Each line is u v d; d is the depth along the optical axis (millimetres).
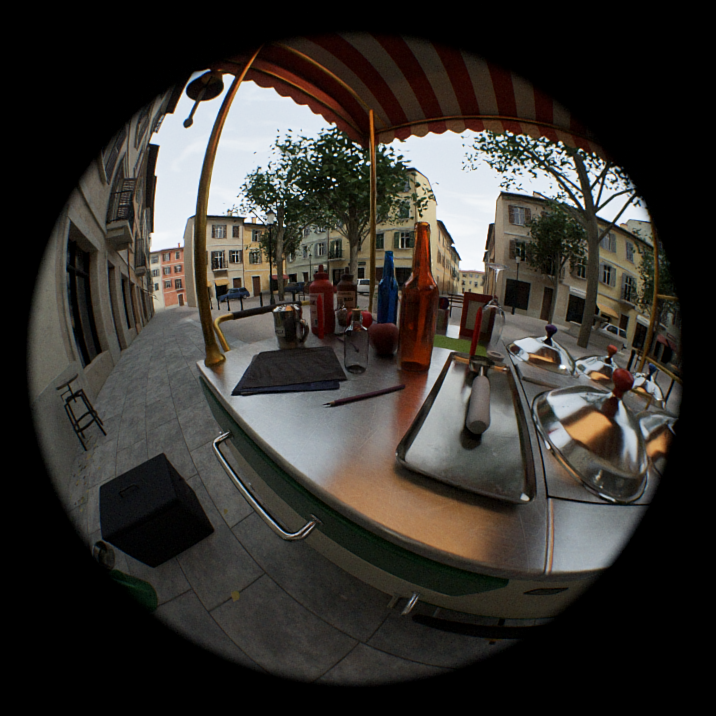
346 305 587
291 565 498
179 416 1334
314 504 134
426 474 121
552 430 137
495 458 132
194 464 918
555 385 233
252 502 154
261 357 357
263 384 260
